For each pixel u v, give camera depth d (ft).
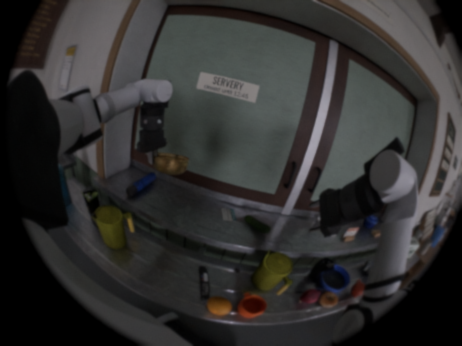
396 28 1.277
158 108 1.451
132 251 1.251
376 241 1.657
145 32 2.050
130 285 0.752
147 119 1.412
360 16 1.324
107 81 1.691
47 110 0.187
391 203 0.547
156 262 1.278
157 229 1.973
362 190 0.653
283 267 1.252
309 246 1.795
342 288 1.011
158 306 1.491
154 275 1.068
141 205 1.841
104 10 1.591
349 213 0.700
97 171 1.909
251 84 2.415
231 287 1.228
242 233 1.965
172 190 2.538
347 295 0.851
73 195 1.413
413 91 1.884
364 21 1.329
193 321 1.378
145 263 1.181
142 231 1.686
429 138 1.529
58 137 0.301
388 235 0.354
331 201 0.933
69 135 0.427
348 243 1.781
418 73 1.295
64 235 1.523
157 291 0.854
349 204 0.711
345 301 0.745
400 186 0.417
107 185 1.841
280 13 2.020
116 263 0.933
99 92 1.782
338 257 1.859
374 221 2.043
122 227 1.273
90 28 1.653
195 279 1.235
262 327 1.400
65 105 0.423
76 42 1.709
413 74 1.432
